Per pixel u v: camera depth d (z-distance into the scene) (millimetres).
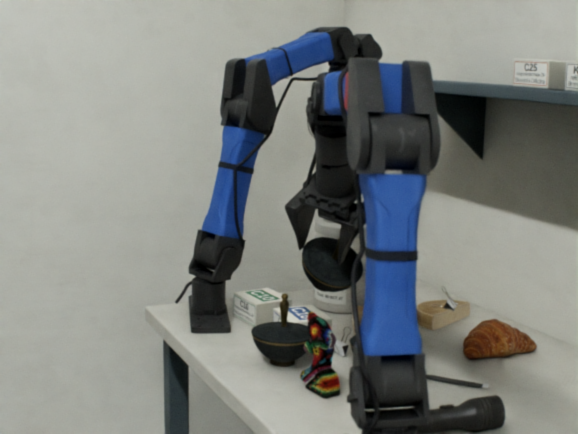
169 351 1484
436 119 848
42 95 1702
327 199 1169
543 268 1409
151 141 1835
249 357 1261
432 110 851
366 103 840
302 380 1150
